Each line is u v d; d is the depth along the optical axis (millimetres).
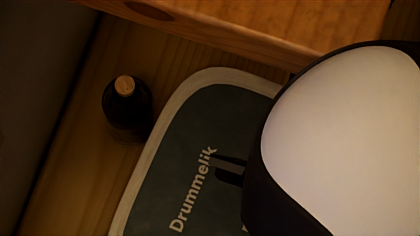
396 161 384
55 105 986
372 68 412
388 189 379
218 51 1024
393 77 405
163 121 885
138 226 863
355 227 379
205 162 878
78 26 976
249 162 430
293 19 506
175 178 874
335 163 394
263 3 508
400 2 1039
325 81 419
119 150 998
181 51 1024
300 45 502
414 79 403
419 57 410
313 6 507
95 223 980
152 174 875
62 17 913
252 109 890
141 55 1022
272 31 504
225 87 895
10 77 823
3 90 816
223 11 506
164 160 878
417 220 369
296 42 503
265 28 504
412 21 1034
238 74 896
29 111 906
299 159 404
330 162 395
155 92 1013
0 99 816
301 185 400
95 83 1015
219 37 517
